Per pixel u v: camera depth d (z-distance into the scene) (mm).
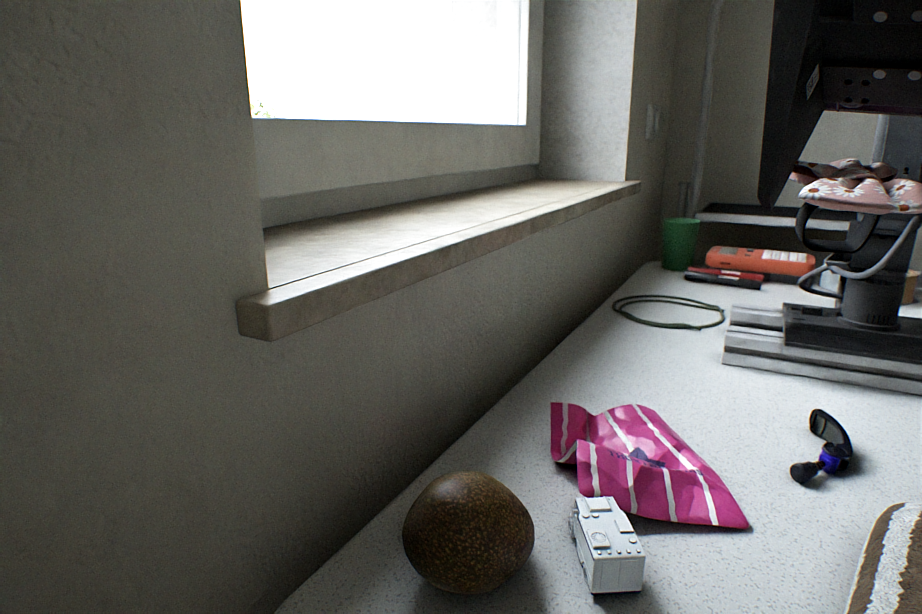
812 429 555
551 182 1187
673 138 1608
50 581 274
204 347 338
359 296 415
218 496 362
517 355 796
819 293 803
